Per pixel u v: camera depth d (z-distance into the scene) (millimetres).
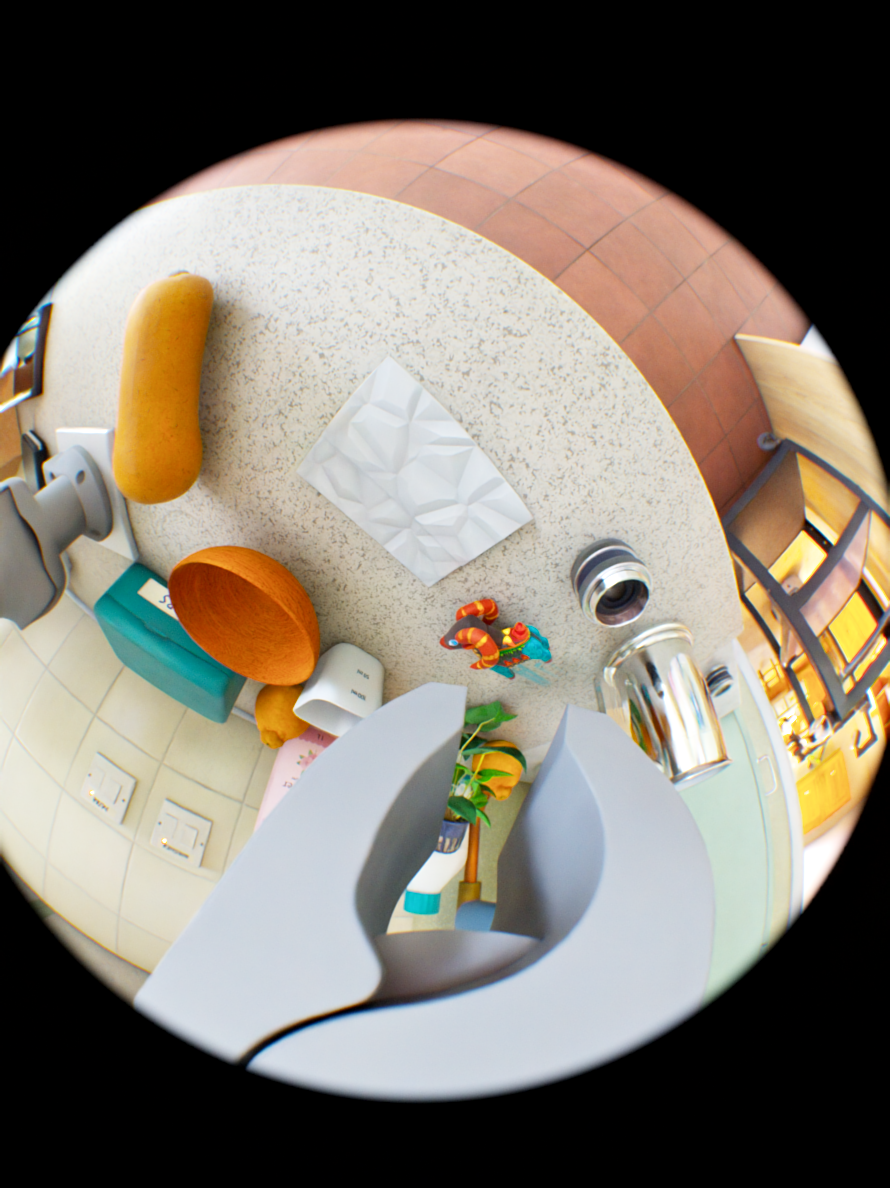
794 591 759
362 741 52
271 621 216
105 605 156
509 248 361
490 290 69
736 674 280
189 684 196
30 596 76
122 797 205
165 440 88
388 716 63
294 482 146
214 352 87
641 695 171
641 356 514
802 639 297
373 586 194
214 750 357
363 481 140
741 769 305
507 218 264
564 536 150
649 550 144
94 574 229
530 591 181
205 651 207
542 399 102
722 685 247
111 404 91
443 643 189
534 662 233
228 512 162
